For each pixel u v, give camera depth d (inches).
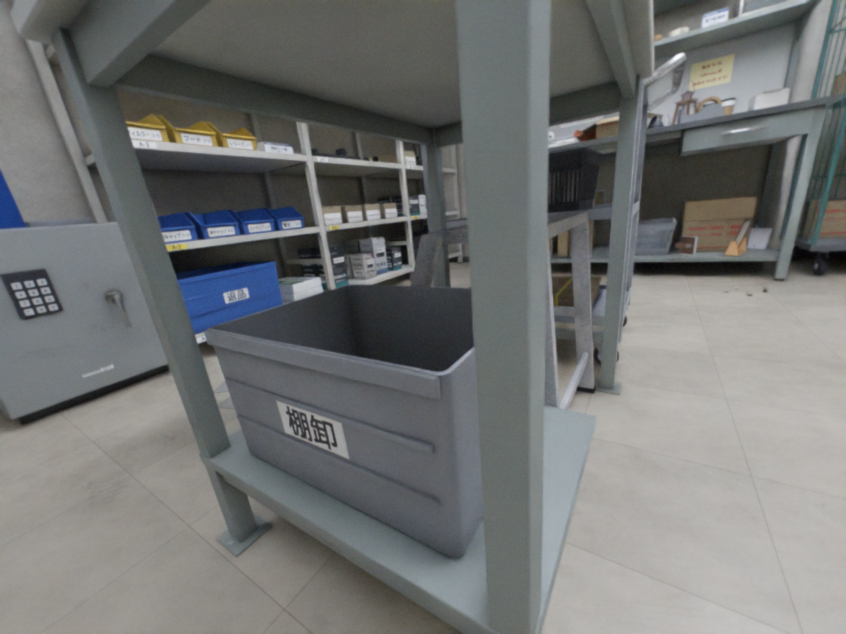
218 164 67.98
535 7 5.98
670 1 83.41
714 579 19.27
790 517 22.29
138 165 17.71
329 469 17.10
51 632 20.13
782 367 39.71
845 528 21.25
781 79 80.79
